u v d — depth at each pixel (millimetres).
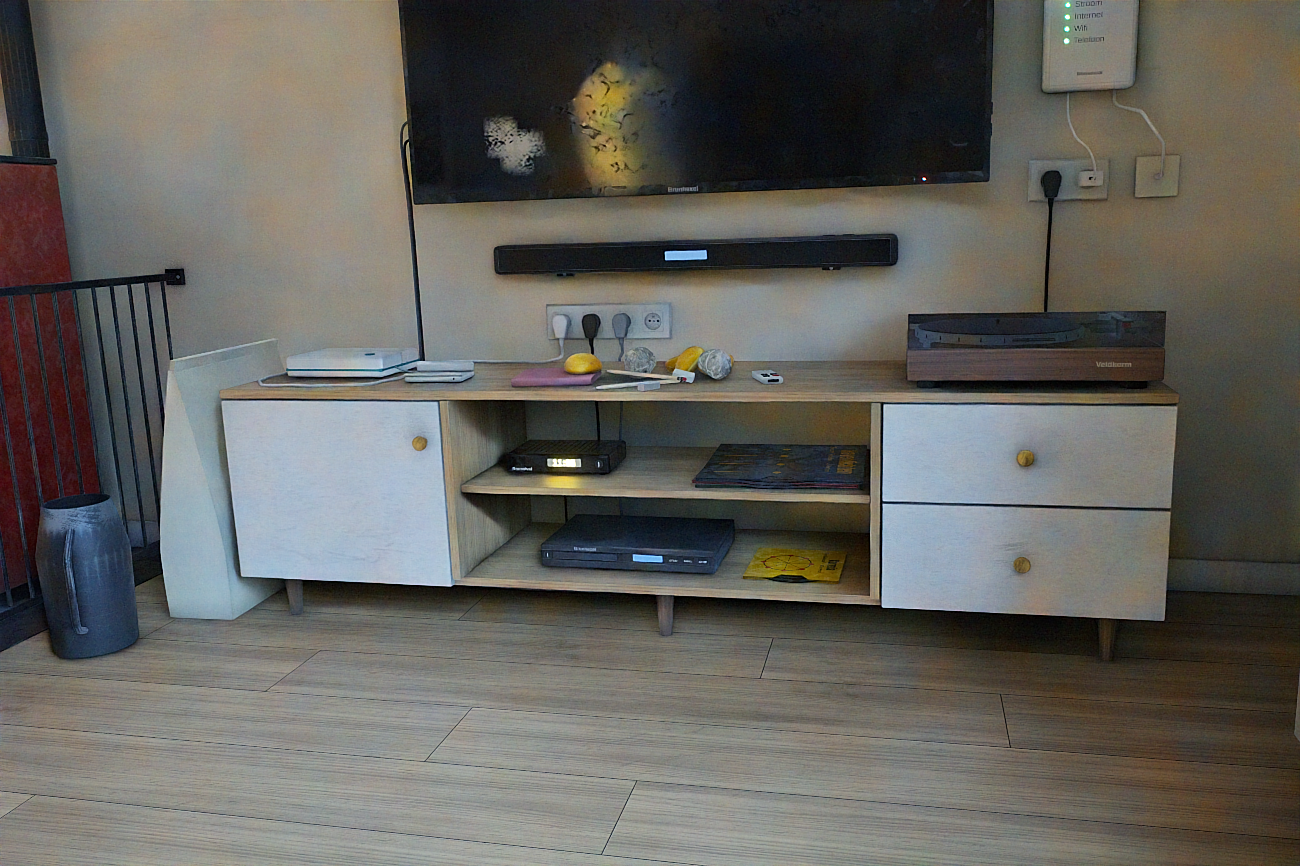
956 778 1550
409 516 2127
